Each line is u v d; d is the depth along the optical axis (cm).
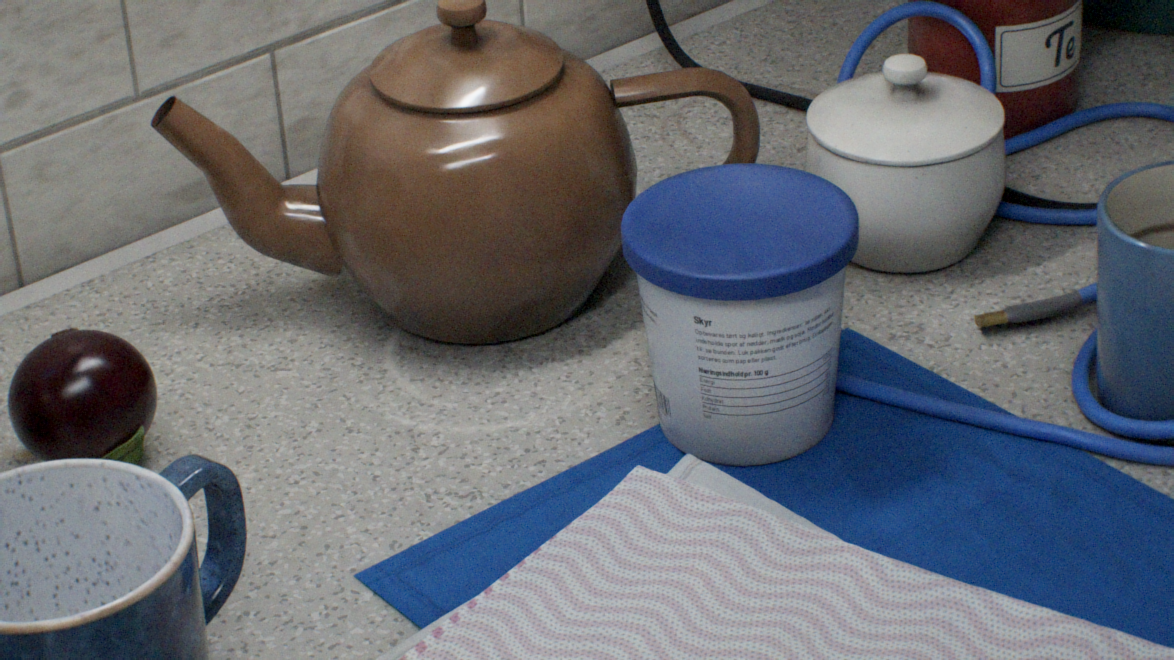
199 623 94.6
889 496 108.8
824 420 111.8
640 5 145.3
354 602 105.2
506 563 106.5
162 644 92.1
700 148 135.7
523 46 118.0
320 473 113.0
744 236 108.3
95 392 109.8
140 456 112.7
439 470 112.6
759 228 108.8
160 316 124.9
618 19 144.6
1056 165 131.8
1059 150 133.1
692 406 110.2
